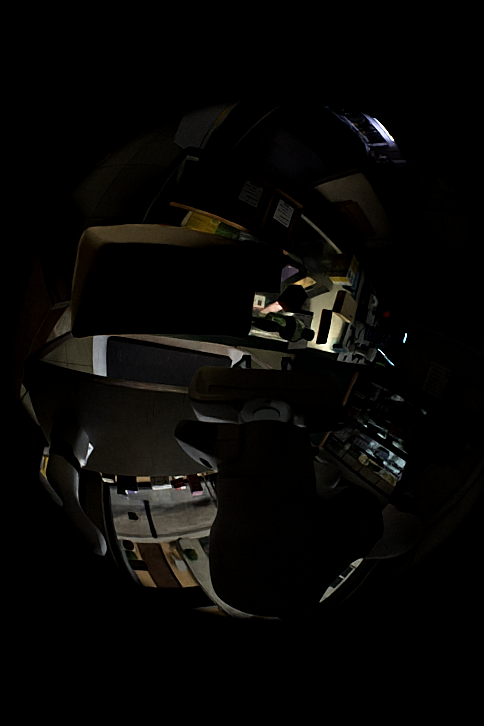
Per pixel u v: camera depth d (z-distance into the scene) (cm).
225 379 19.4
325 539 5.4
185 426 12.0
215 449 10.4
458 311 206.0
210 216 26.0
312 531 5.6
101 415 25.9
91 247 6.4
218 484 9.1
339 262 52.0
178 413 41.0
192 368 100.8
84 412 21.9
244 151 63.1
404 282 225.5
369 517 6.7
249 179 24.5
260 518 6.2
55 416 13.4
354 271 51.1
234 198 25.9
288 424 12.1
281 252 36.0
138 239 10.7
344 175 62.1
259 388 18.7
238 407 15.8
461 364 67.0
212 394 17.5
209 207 24.9
